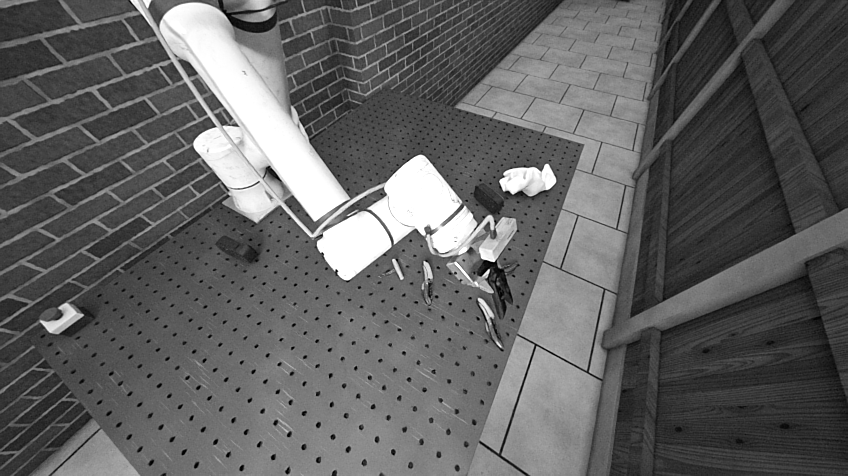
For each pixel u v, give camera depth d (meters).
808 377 0.631
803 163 0.854
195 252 0.972
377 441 0.655
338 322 0.819
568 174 1.232
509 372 1.459
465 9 2.462
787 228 0.848
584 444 1.274
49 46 0.801
